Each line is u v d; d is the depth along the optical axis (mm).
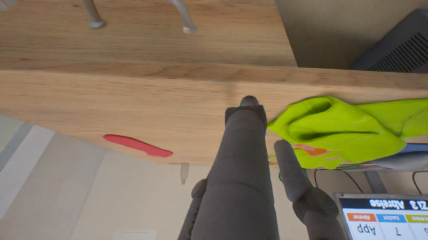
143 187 728
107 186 723
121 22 184
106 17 188
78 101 154
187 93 135
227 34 182
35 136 535
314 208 61
